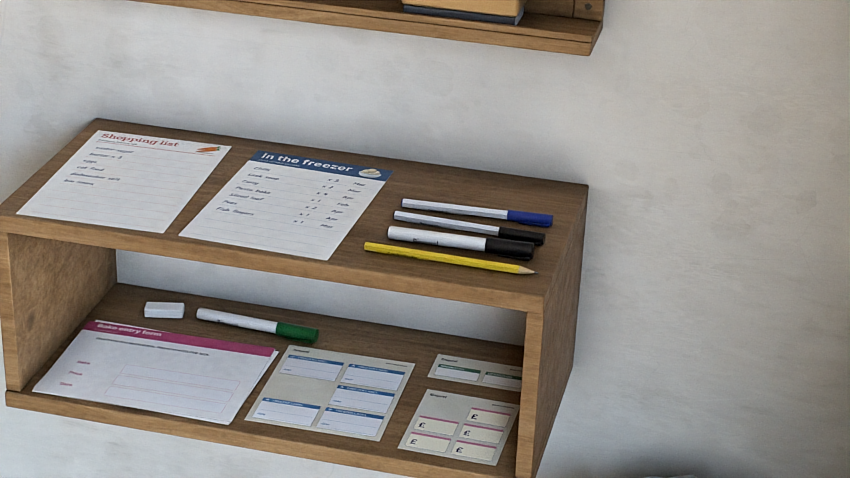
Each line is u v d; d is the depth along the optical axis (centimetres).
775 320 176.2
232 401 172.5
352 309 188.2
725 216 172.5
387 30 164.3
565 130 172.8
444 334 186.3
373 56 174.4
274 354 181.1
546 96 171.7
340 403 173.0
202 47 178.8
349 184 172.5
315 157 178.2
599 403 185.6
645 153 171.7
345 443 166.8
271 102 179.6
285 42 176.2
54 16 181.5
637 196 174.0
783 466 183.4
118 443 204.4
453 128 175.7
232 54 178.3
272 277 188.9
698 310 177.9
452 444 167.2
